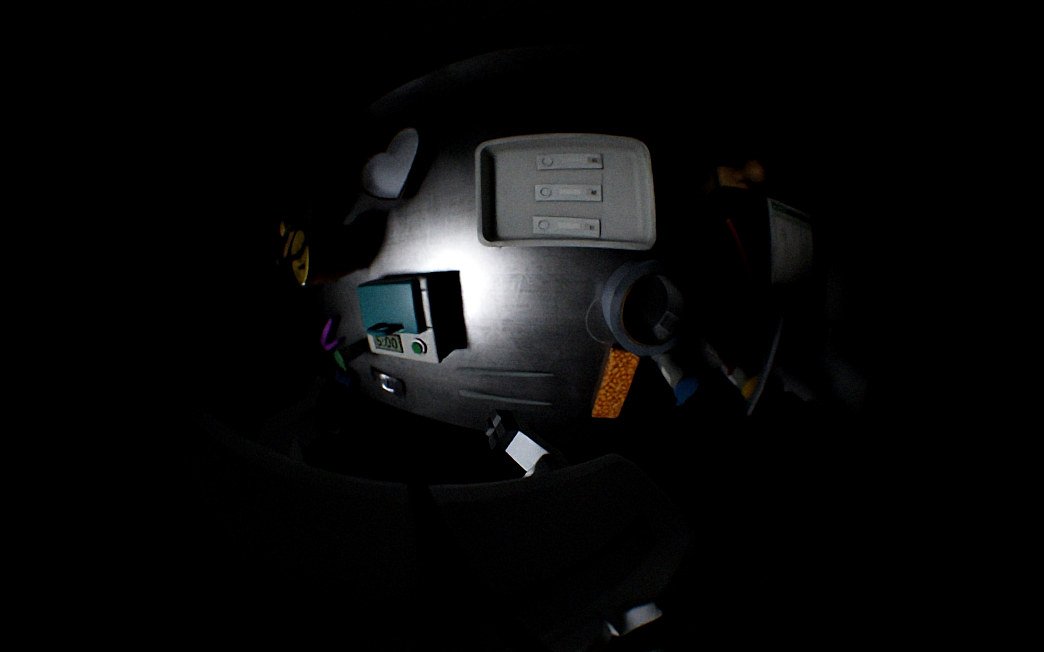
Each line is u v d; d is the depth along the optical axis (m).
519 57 0.116
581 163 0.196
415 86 0.145
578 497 0.056
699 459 1.266
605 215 0.214
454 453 1.869
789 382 0.148
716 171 0.144
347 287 0.347
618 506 0.054
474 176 0.236
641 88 0.132
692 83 0.074
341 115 0.148
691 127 0.109
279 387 1.136
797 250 0.111
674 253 0.208
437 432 1.806
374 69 0.089
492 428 0.103
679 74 0.072
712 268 0.196
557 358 0.288
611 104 0.160
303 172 0.233
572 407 0.308
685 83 0.082
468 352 0.319
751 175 0.092
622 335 0.213
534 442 0.091
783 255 0.132
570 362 0.286
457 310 0.301
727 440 0.990
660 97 0.130
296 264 0.207
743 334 0.201
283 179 0.217
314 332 0.527
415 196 0.260
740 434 0.688
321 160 0.231
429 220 0.268
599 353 0.272
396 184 0.256
